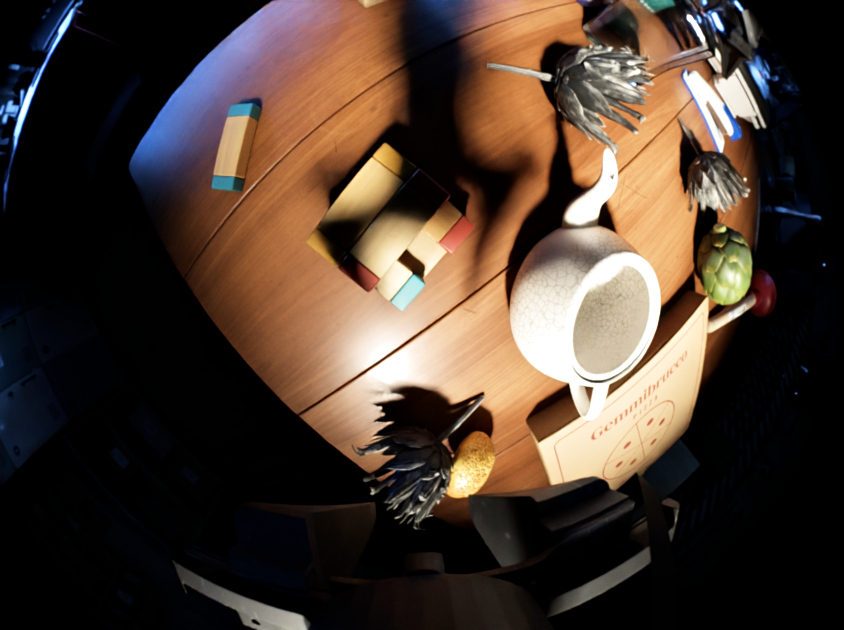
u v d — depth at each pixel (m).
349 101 0.177
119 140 0.572
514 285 0.185
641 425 0.212
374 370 0.231
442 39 0.158
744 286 0.113
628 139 0.171
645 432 0.216
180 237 0.202
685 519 0.890
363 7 0.148
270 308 0.218
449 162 0.188
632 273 0.166
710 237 0.158
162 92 0.574
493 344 0.224
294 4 0.142
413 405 0.240
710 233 0.161
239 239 0.203
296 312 0.219
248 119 0.163
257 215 0.199
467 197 0.194
